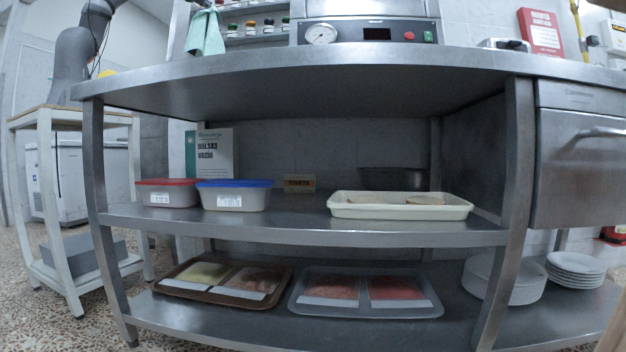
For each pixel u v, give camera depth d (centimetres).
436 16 50.8
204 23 71.0
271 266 97.6
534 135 39.0
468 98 62.2
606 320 42.5
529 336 46.2
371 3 52.5
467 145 70.8
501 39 60.1
